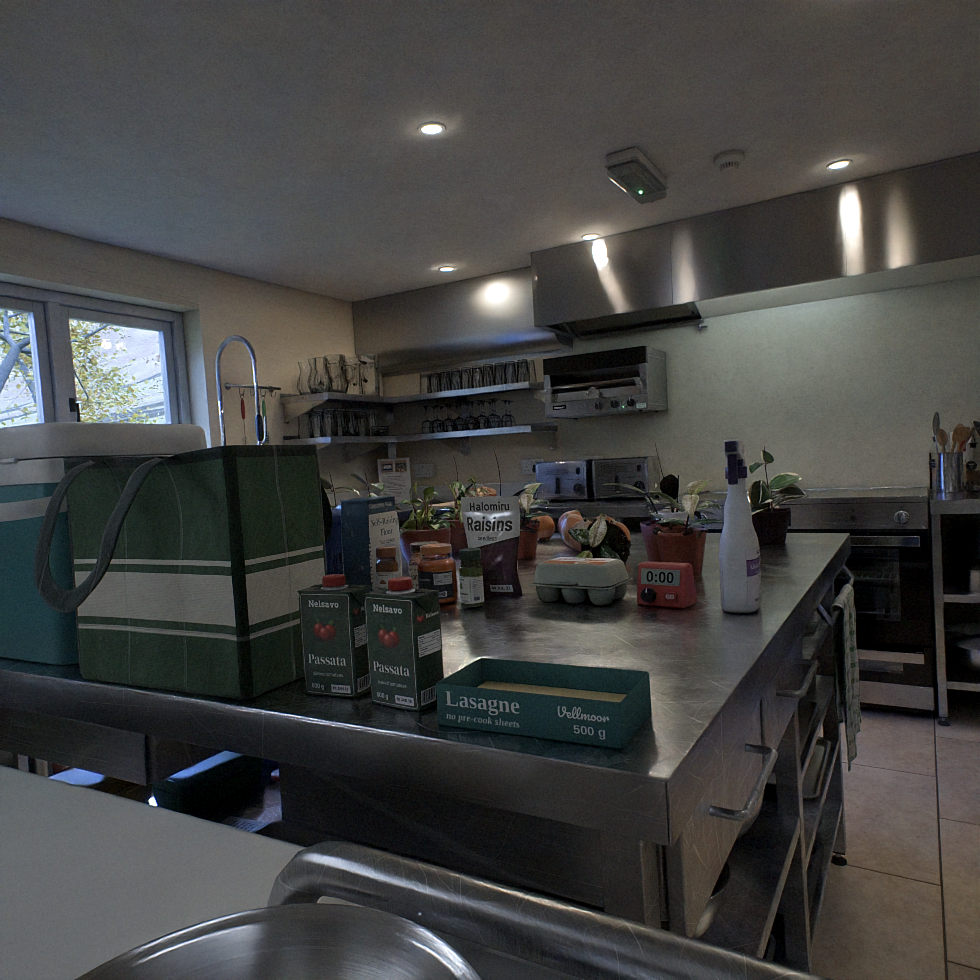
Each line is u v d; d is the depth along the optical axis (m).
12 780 0.807
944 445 3.317
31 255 3.087
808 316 3.690
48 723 1.214
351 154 2.540
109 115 2.200
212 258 3.666
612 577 1.269
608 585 1.257
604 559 1.329
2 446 1.105
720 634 1.036
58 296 3.306
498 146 2.542
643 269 3.580
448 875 0.345
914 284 3.449
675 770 0.612
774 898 1.172
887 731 2.968
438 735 0.716
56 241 3.176
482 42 1.916
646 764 0.624
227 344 3.923
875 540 3.024
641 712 0.710
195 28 1.798
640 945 0.293
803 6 1.861
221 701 0.866
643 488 3.894
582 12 1.816
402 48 1.922
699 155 2.734
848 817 2.317
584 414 3.949
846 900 1.911
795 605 1.195
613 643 1.019
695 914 0.717
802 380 3.724
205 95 2.107
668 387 4.061
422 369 4.862
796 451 3.762
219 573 0.867
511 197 3.040
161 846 0.641
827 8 1.878
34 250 3.098
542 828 0.768
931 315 3.439
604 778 0.622
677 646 0.986
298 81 2.055
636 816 0.611
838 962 1.693
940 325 3.424
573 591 1.289
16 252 3.038
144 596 0.938
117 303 3.541
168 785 1.577
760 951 1.066
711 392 3.949
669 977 0.283
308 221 3.194
